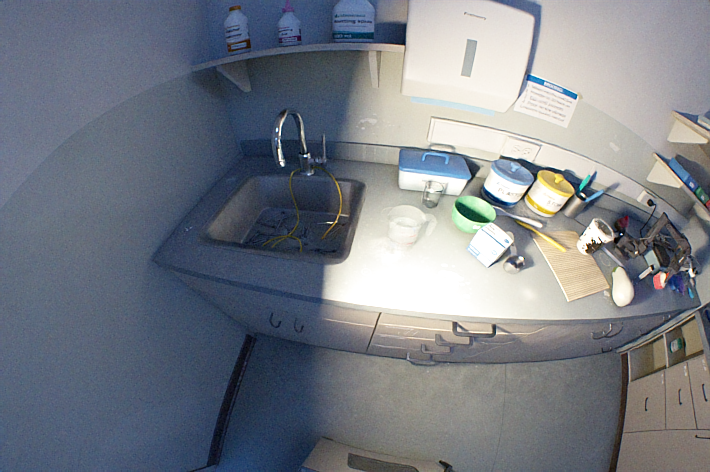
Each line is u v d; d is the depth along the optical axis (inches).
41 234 7.13
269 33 17.82
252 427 33.61
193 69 16.57
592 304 16.40
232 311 32.22
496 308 17.12
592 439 20.33
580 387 34.03
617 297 15.16
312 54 20.25
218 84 23.54
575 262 19.84
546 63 14.81
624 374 30.44
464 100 19.20
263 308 26.24
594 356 38.94
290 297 19.27
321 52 19.98
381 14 15.23
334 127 28.49
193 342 28.05
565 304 16.80
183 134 21.45
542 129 22.10
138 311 18.70
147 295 20.16
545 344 25.42
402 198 26.21
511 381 39.42
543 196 23.18
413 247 21.46
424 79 17.49
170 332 23.58
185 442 20.47
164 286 22.85
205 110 23.42
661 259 15.58
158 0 6.19
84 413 6.51
